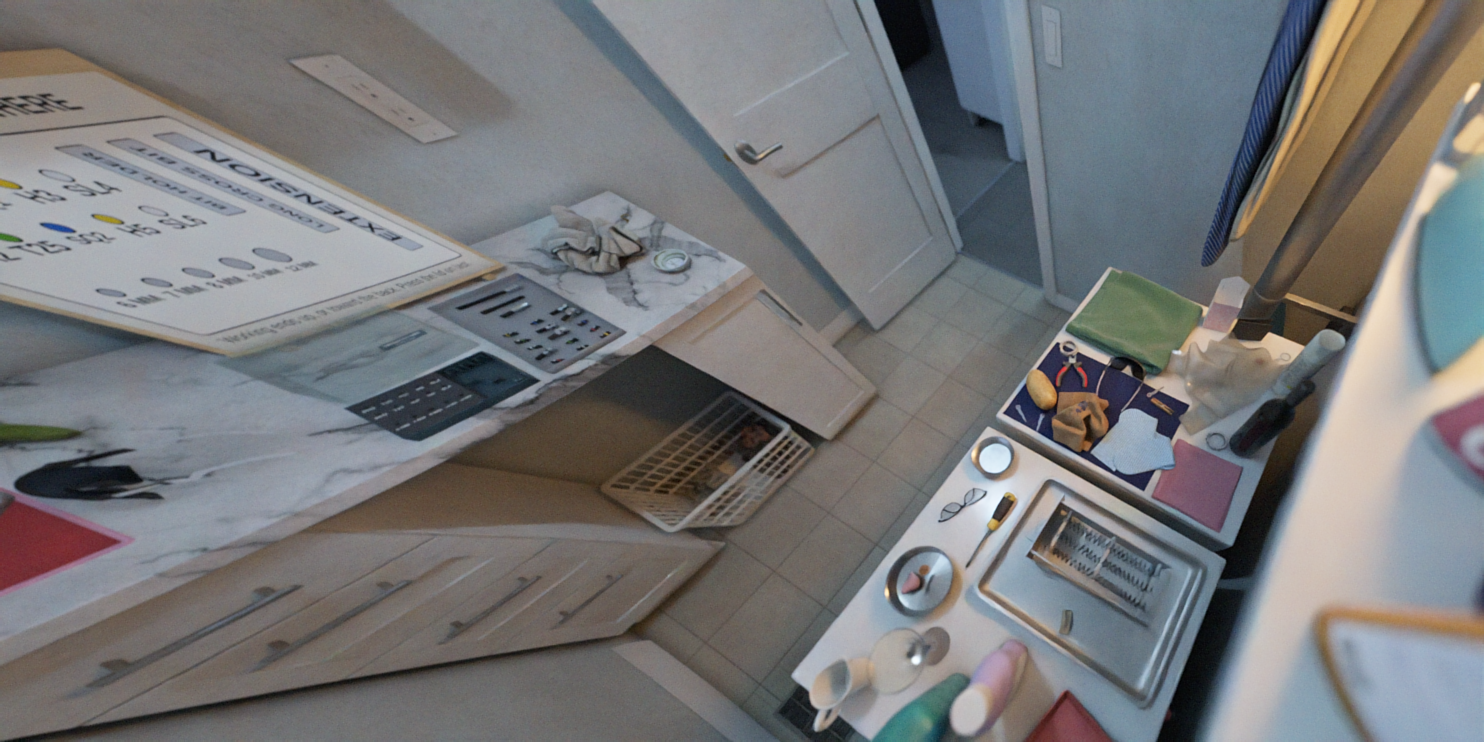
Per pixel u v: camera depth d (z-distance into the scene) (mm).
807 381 1645
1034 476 901
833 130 1629
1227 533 845
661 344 1196
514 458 1495
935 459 1944
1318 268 1374
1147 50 1142
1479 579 302
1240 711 265
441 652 1213
